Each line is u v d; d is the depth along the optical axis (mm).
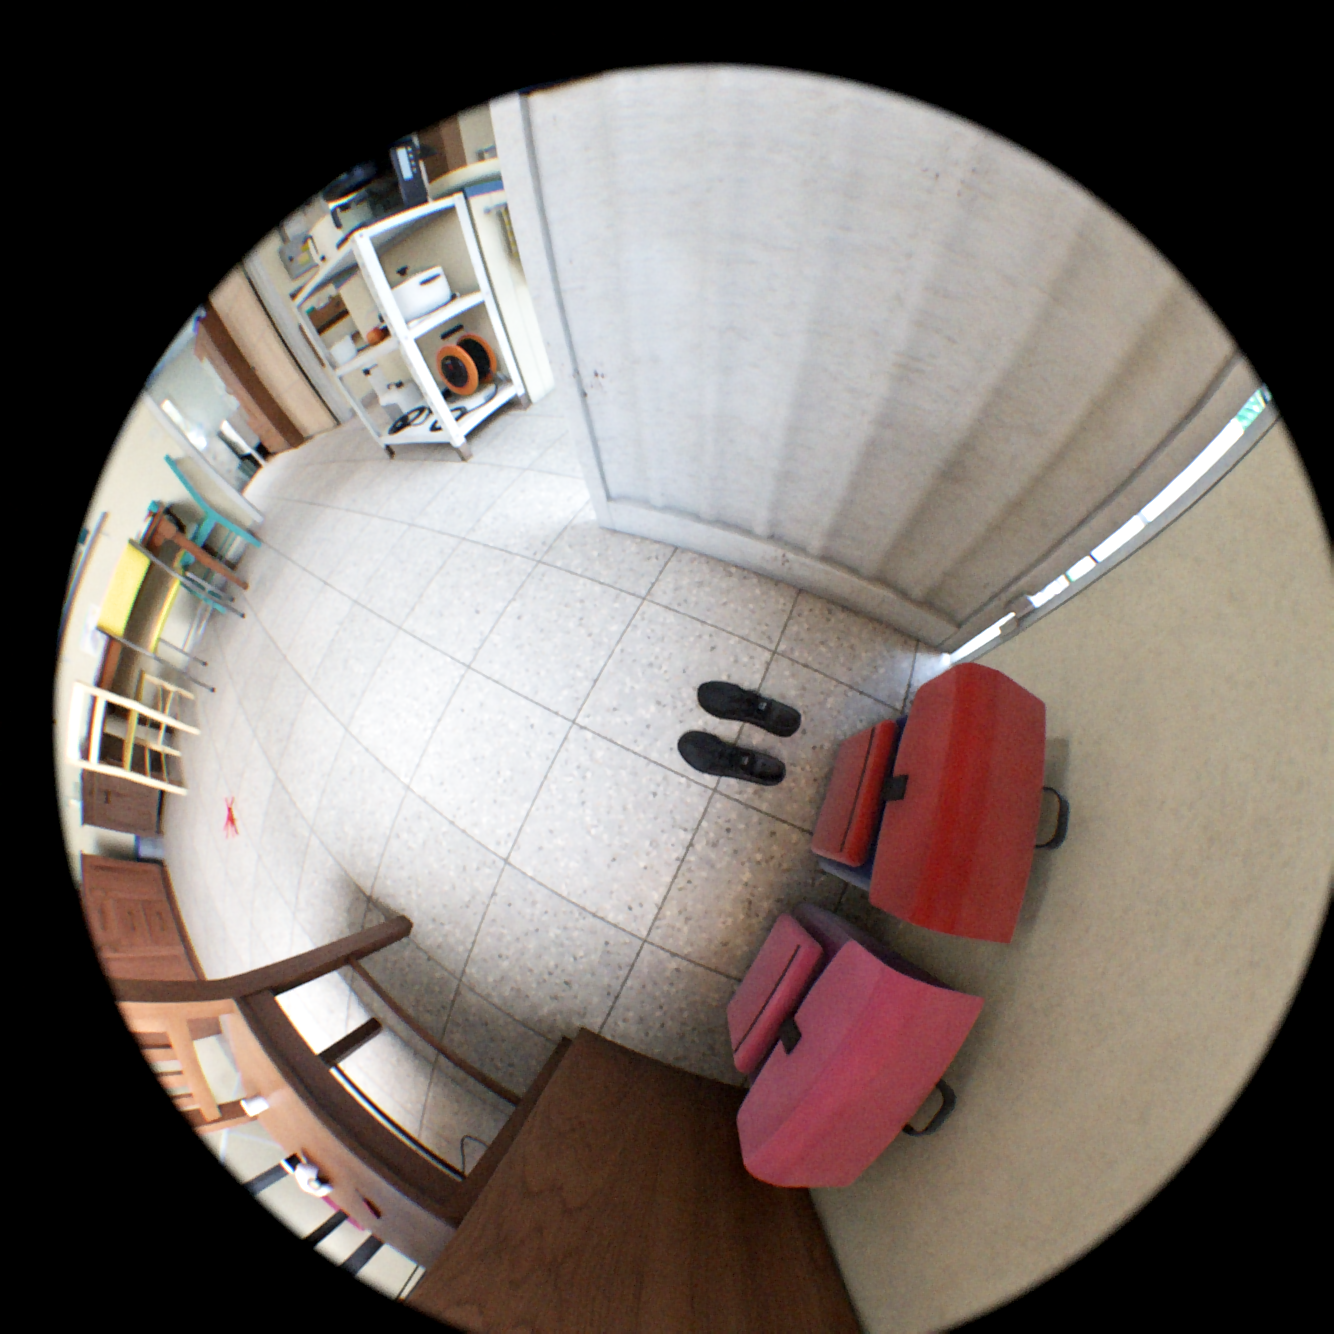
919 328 194
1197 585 117
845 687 662
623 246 176
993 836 257
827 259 157
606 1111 311
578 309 274
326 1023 401
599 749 622
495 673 657
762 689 657
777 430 404
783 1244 114
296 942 457
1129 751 206
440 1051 300
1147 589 196
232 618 730
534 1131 226
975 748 282
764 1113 234
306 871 518
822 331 250
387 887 533
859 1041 219
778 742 632
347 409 1070
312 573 754
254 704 625
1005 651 495
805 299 213
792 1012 347
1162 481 127
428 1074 416
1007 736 283
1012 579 435
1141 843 160
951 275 118
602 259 198
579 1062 394
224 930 388
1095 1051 95
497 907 542
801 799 606
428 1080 410
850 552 582
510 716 635
